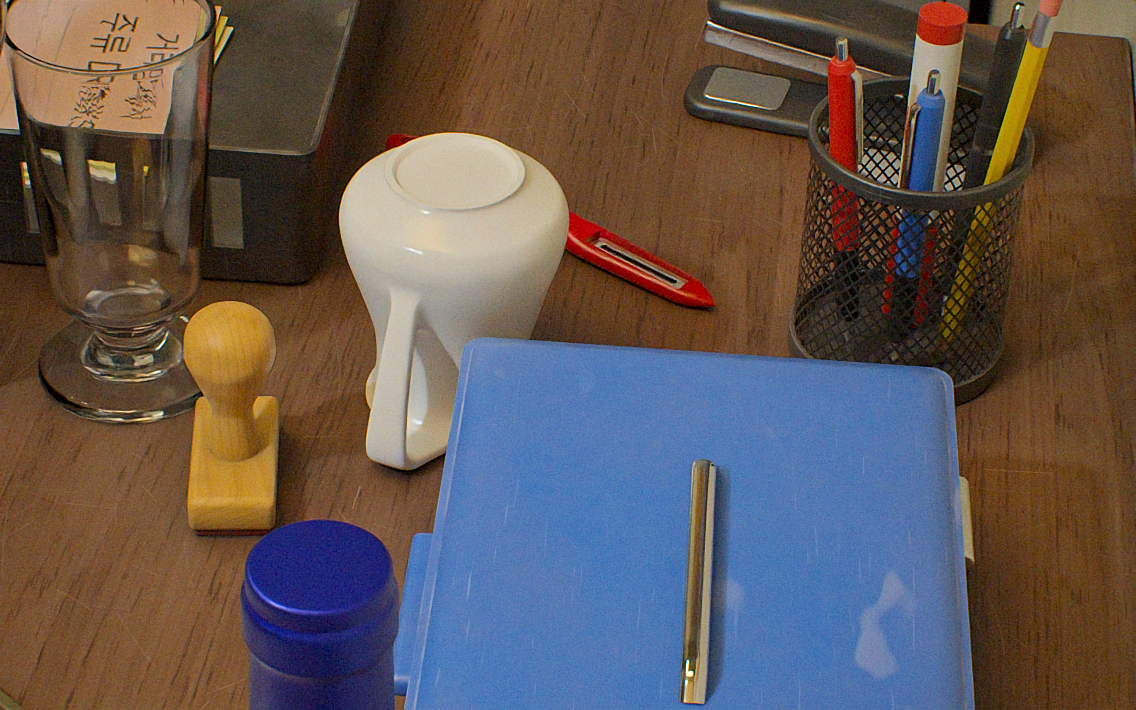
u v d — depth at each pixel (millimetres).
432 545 880
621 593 857
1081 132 1232
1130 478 1042
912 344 1098
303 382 1070
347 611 521
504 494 892
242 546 994
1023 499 1030
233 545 994
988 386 1083
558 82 1250
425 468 1032
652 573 864
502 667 829
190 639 955
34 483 1017
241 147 1079
